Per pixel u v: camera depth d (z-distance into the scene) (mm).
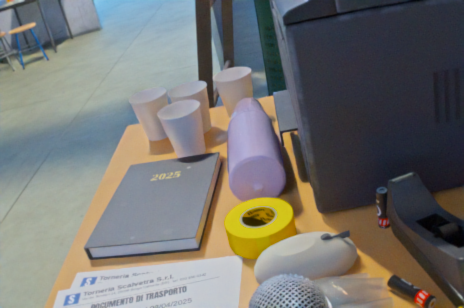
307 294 263
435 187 551
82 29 6509
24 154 3022
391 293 447
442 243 415
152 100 835
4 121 3783
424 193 494
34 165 2824
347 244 490
